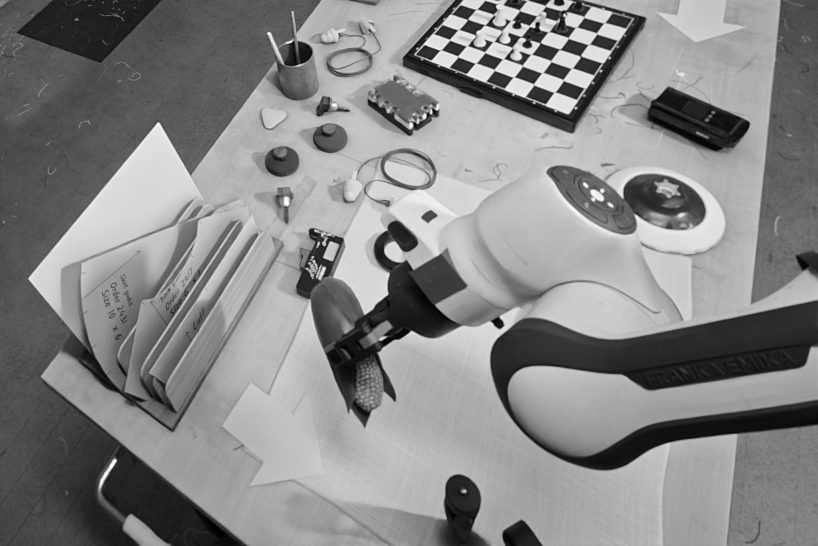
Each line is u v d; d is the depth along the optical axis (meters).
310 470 0.822
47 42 3.200
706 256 0.903
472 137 1.143
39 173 2.549
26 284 2.177
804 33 2.188
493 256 0.560
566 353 0.456
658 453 0.753
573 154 1.071
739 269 0.880
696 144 1.032
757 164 0.984
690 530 0.699
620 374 0.434
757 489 1.363
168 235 1.004
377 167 1.143
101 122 2.684
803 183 1.815
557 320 0.488
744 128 0.991
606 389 0.437
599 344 0.448
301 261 1.019
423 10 1.422
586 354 0.448
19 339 2.030
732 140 0.983
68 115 2.765
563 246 0.519
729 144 0.989
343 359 0.677
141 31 3.091
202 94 2.665
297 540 0.773
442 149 1.139
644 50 1.196
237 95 2.612
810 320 0.372
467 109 1.192
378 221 1.063
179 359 0.907
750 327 0.390
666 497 0.723
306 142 1.223
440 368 0.876
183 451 0.875
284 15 2.924
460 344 0.893
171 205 1.067
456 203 1.054
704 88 1.105
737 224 0.925
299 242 1.069
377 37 1.393
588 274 0.528
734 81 1.102
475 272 0.577
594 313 0.492
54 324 2.041
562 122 1.099
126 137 2.584
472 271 0.579
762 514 1.332
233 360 0.951
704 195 0.948
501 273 0.560
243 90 2.626
